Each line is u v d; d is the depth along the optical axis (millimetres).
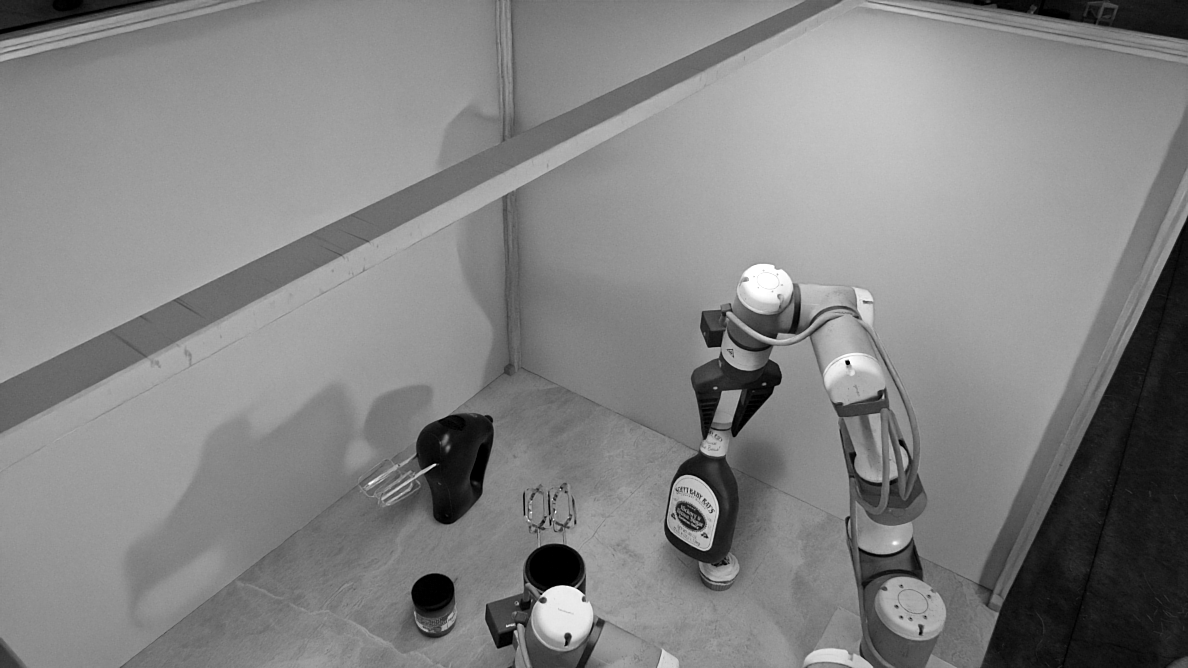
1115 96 953
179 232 1068
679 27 1246
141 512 1167
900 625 1072
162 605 1256
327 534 1450
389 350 1494
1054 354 1133
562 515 1497
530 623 863
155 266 1056
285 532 1429
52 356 984
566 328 1707
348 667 1238
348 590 1353
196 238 1092
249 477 1316
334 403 1422
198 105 1029
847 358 877
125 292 1034
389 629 1294
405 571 1387
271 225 1185
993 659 2134
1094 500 2606
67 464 1047
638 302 1554
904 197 1159
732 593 1362
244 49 1054
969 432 1265
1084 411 1127
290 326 1280
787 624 1314
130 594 1199
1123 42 911
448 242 1527
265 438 1316
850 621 1308
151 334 376
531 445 1648
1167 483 2673
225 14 1017
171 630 1283
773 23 842
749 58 772
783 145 1233
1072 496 2620
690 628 1306
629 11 1284
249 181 1129
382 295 1429
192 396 1172
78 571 1113
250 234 1161
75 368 354
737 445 1570
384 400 1530
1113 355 1071
